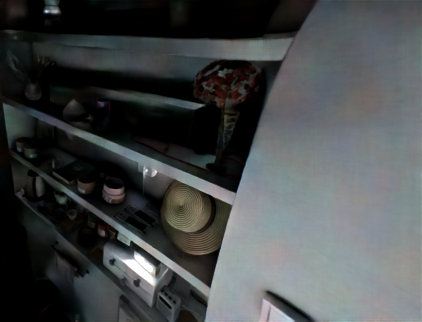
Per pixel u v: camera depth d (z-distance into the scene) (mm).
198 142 1057
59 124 1305
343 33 541
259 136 661
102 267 1444
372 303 659
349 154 579
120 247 1388
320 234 653
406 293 627
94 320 1644
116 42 897
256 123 895
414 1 512
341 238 636
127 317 1255
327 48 553
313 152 605
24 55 1742
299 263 702
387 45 526
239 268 813
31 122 1952
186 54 732
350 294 672
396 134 547
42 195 1986
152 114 1080
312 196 633
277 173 659
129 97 1143
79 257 1559
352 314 687
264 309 769
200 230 987
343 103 561
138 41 833
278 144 639
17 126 1874
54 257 1835
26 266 2347
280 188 665
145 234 1125
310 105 584
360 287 657
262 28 690
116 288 1355
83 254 1523
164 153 965
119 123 1233
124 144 1035
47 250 1893
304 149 612
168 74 1079
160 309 1226
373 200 589
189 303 1280
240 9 667
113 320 1469
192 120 959
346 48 543
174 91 1081
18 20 1639
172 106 1002
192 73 1004
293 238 687
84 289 1630
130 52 1185
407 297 629
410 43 518
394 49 524
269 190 683
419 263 600
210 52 684
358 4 530
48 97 1695
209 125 1014
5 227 1960
